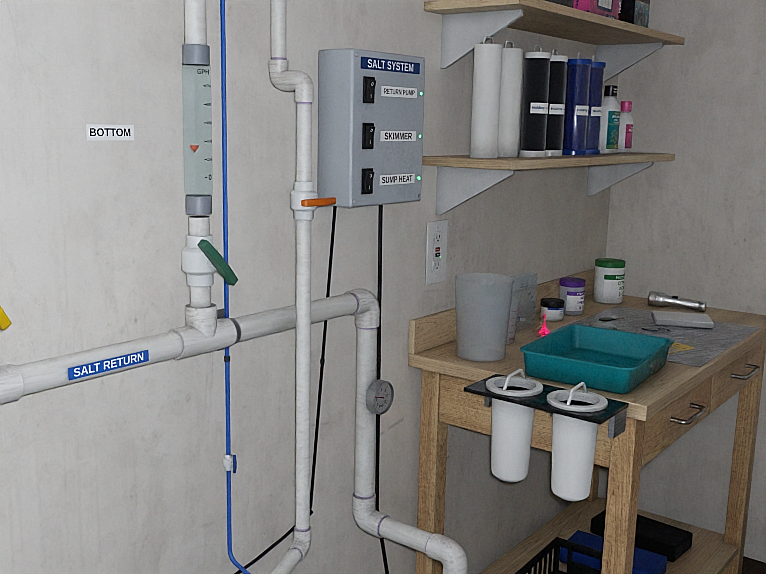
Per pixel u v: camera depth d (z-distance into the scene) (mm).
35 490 1296
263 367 1650
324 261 1751
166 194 1416
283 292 1667
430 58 1948
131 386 1411
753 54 2513
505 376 1822
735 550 2558
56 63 1232
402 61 1721
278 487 1730
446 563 1675
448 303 2143
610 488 1777
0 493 1251
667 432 1888
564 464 1677
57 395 1304
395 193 1761
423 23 1909
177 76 1402
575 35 2344
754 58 2513
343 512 1913
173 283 1451
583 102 2244
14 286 1226
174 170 1422
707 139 2626
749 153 2557
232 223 1539
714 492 2760
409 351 2017
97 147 1302
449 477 2259
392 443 2030
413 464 2114
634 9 2376
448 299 2141
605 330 2041
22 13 1183
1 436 1240
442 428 2056
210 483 1580
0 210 1195
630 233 2817
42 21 1207
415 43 1896
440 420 2032
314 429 1796
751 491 2686
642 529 2569
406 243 1968
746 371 2362
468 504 2359
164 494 1497
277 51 1444
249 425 1641
